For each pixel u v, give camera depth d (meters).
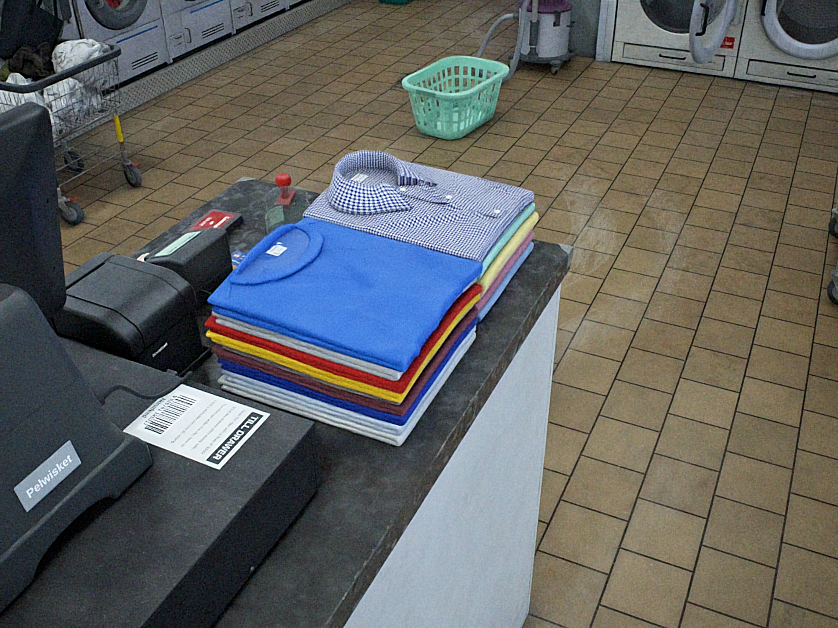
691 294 3.320
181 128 4.809
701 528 2.343
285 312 1.092
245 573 0.914
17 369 0.754
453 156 4.430
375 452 1.096
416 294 1.114
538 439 1.716
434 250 1.292
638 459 2.572
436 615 1.322
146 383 1.042
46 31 3.893
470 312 1.244
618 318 3.191
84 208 4.005
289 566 0.946
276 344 1.105
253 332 1.115
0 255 0.824
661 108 4.967
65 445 0.805
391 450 1.099
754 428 2.676
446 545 1.278
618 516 2.385
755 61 5.255
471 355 1.264
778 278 3.409
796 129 4.692
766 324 3.146
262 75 5.543
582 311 3.233
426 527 1.163
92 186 4.202
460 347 1.234
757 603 2.134
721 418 2.719
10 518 0.756
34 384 0.771
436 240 1.302
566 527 2.356
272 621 0.887
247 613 0.895
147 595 0.782
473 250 1.279
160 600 0.778
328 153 4.484
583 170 4.270
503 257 1.339
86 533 0.845
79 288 1.160
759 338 3.074
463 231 1.318
